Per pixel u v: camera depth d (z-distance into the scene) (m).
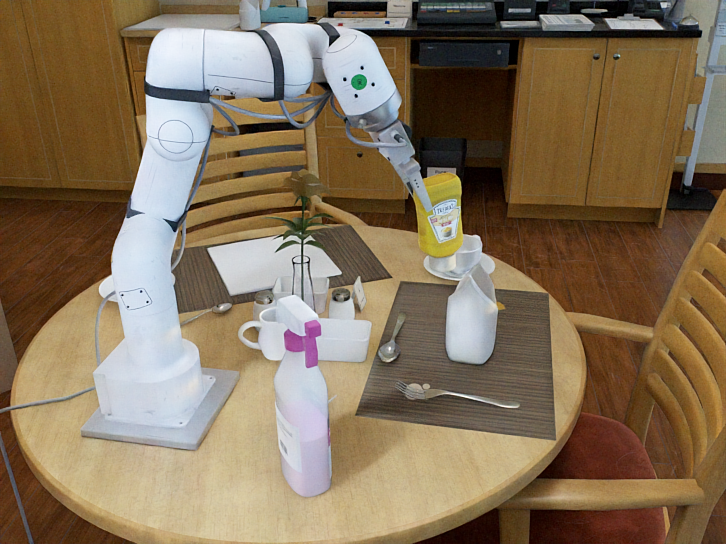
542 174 3.429
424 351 1.256
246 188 1.985
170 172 1.058
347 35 0.927
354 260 1.581
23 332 2.700
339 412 1.110
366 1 3.710
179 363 1.073
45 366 1.235
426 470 0.994
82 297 1.451
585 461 1.350
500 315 1.362
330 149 3.506
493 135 3.939
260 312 1.299
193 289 1.472
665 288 2.938
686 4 3.541
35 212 3.761
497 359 1.231
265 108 1.959
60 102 3.598
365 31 3.207
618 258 3.189
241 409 1.121
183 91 0.883
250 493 0.961
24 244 3.406
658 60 3.135
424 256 1.596
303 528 0.906
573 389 1.155
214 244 1.667
